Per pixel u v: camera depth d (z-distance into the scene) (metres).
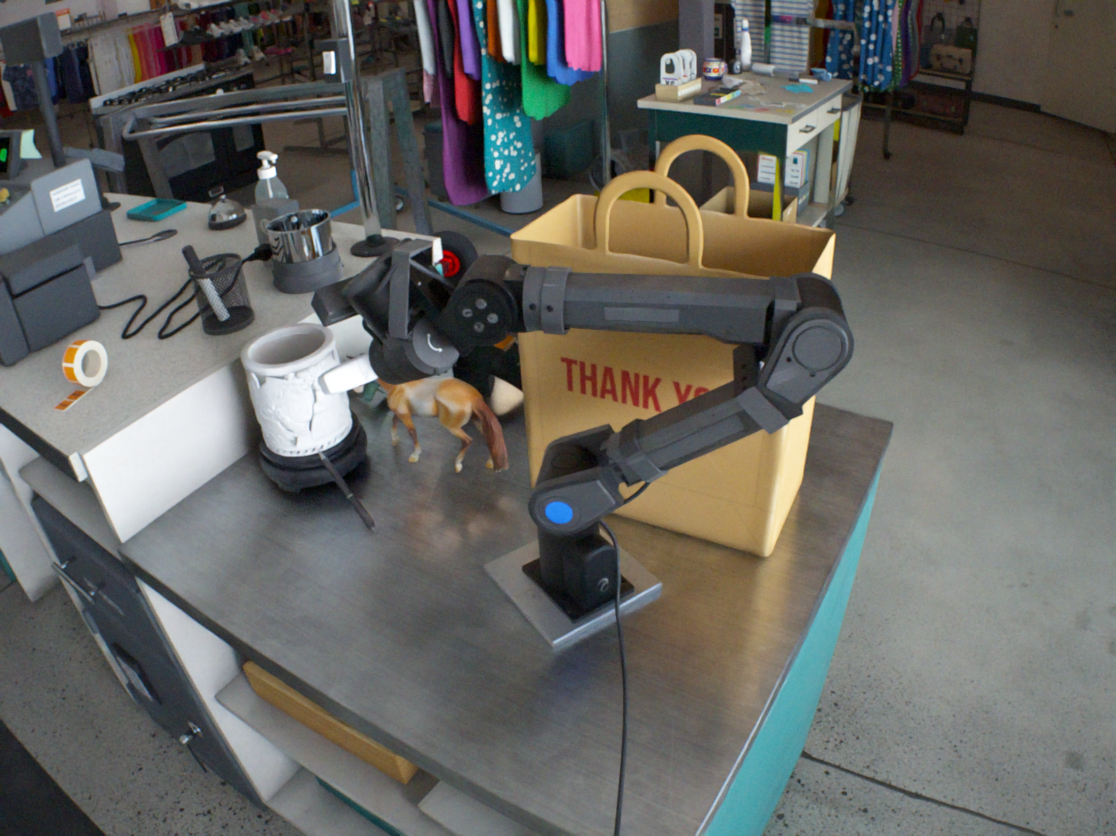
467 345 0.671
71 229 1.306
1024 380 2.556
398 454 1.070
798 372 0.622
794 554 0.867
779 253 0.838
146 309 1.207
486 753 0.676
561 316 0.646
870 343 2.818
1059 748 1.359
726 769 0.646
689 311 0.630
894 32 3.618
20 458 1.225
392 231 1.412
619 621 0.777
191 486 1.017
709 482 0.850
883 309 3.050
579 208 0.928
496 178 3.350
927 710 1.500
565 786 0.644
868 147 5.240
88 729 1.531
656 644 0.774
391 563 0.891
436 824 0.954
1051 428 2.304
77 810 1.348
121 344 1.103
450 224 4.099
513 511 0.959
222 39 7.984
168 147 4.176
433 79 3.285
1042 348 2.744
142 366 1.036
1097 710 1.416
